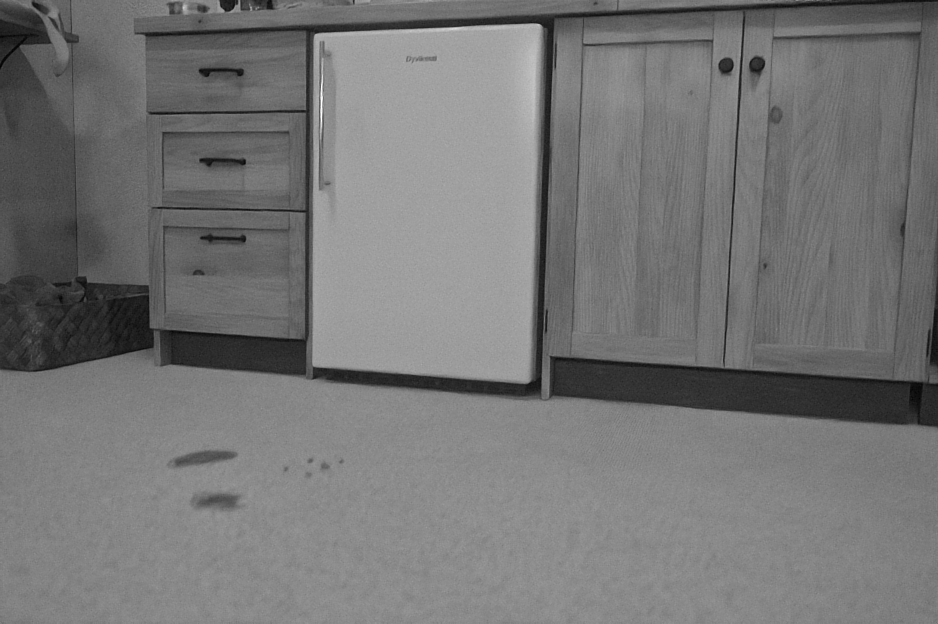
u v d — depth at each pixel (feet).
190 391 6.297
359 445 4.899
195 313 7.093
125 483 4.098
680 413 5.962
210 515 3.687
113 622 2.697
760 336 5.819
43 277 9.152
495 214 6.148
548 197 6.183
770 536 3.602
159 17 6.792
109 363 7.399
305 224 6.693
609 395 6.362
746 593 3.030
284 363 7.125
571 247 6.103
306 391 6.403
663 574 3.178
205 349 7.333
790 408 6.000
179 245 7.073
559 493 4.110
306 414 5.646
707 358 5.906
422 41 6.178
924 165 5.403
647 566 3.249
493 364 6.263
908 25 5.353
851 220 5.584
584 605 2.901
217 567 3.141
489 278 6.208
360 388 6.569
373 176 6.390
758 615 2.858
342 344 6.600
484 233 6.185
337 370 6.798
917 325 5.505
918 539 3.610
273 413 5.651
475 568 3.190
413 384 6.621
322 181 6.366
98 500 3.844
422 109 6.228
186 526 3.549
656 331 6.017
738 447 5.067
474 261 6.228
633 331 6.064
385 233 6.407
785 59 5.603
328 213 6.525
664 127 5.866
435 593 2.966
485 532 3.565
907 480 4.473
